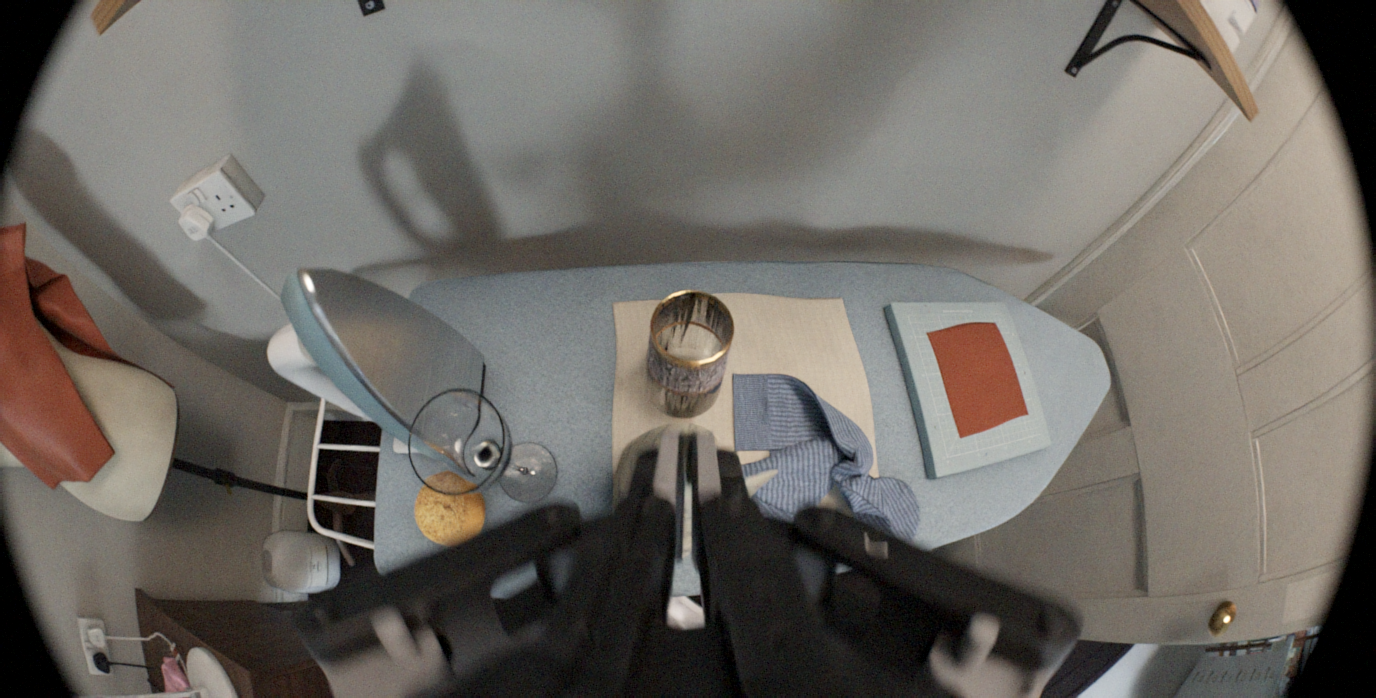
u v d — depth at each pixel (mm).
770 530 78
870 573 58
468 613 54
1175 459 359
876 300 480
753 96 341
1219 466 252
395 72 257
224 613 458
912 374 421
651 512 77
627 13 255
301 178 326
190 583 445
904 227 534
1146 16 132
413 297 449
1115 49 194
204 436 646
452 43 249
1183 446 344
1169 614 263
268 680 323
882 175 439
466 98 304
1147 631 298
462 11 225
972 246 576
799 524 71
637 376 421
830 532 68
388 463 364
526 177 411
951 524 366
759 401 412
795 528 72
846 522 71
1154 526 374
